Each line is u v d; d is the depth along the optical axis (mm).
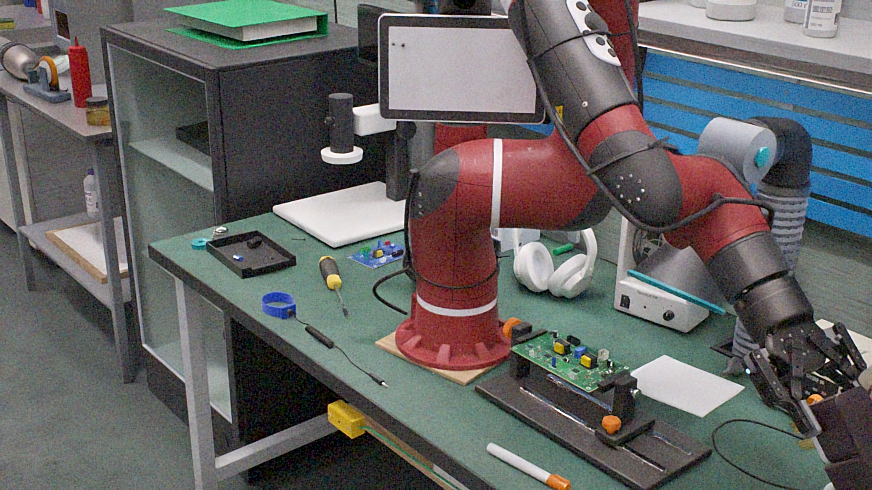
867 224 1592
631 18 1232
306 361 1667
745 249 1100
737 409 1524
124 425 2811
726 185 1120
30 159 3587
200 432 2266
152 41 2366
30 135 3560
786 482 1355
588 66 1091
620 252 1779
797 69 1365
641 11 1550
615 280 1952
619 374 1419
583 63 1093
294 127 2302
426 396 1548
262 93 2218
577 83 1091
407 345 1653
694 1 1589
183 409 2792
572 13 1119
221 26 2359
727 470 1379
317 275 1958
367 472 2620
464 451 1414
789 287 1086
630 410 1408
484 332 1633
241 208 2278
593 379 1416
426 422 1481
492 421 1486
